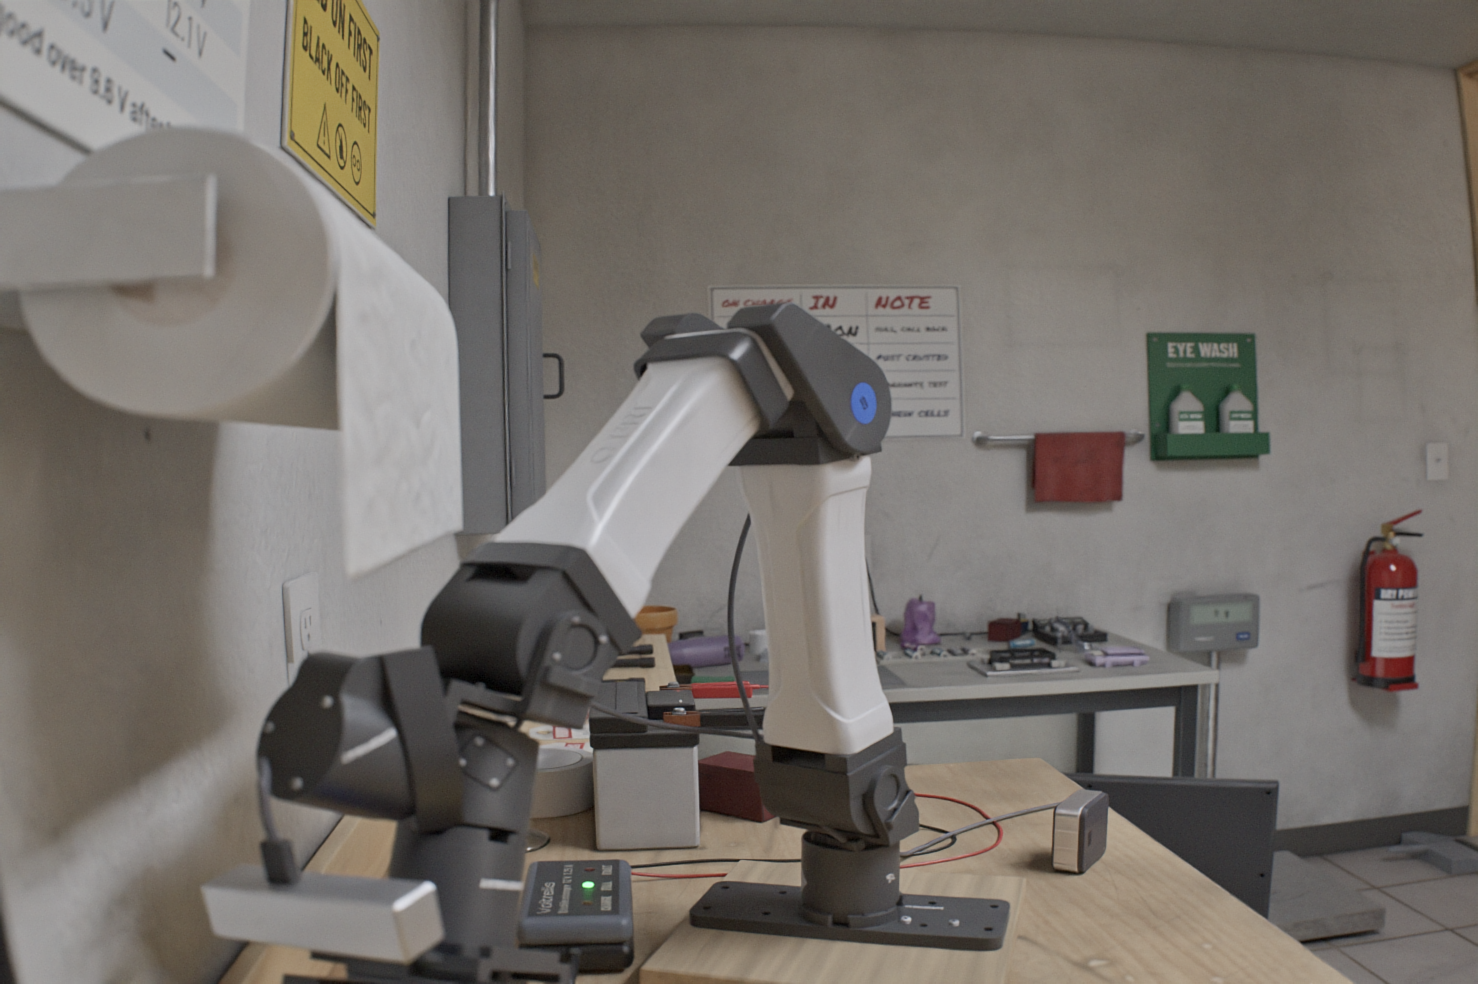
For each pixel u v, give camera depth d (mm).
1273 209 2927
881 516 2876
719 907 764
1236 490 2933
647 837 958
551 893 755
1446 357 2967
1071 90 2888
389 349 440
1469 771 2997
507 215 1543
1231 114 2916
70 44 421
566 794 1059
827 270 2858
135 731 494
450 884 470
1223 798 1931
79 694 441
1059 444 2844
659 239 2832
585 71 2813
